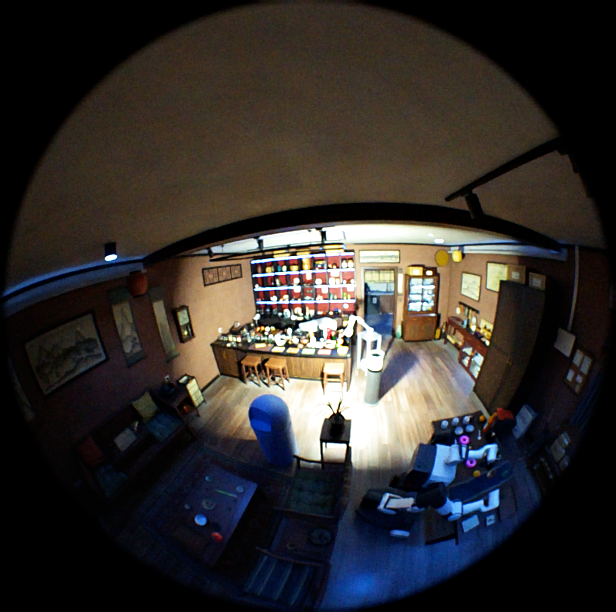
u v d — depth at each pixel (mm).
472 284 3027
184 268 2790
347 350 2930
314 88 191
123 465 689
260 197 918
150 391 1841
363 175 688
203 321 3309
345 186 839
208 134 293
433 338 4281
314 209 1232
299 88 190
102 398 1012
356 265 4742
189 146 313
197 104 166
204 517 590
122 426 1143
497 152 197
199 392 2639
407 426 1999
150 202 550
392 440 1835
